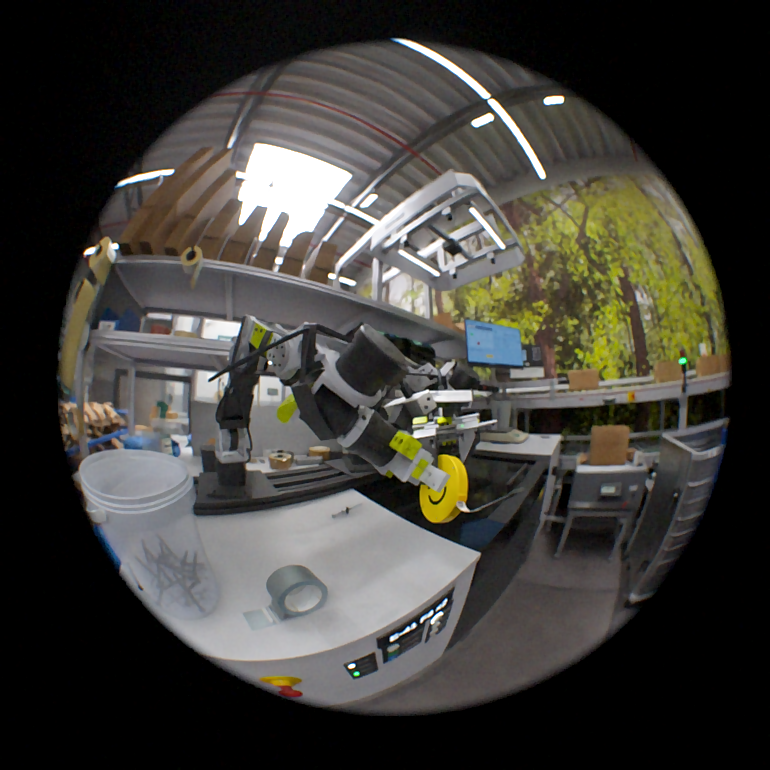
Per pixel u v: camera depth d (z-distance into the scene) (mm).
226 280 580
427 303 1258
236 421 404
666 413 761
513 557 490
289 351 239
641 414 1055
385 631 133
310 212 3517
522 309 2281
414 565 271
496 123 1085
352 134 1552
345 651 89
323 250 799
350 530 385
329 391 222
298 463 816
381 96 860
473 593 289
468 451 343
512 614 498
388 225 805
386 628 131
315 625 115
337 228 3201
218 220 461
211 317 876
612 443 841
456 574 235
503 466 835
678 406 612
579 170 1087
